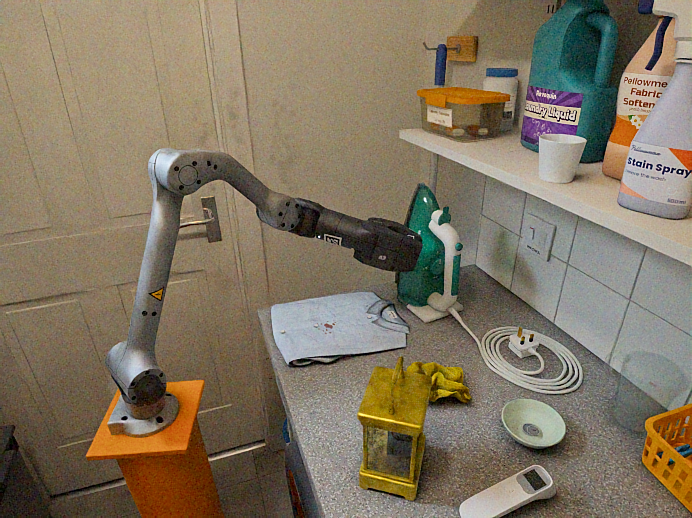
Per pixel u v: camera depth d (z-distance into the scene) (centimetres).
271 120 121.3
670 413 63.2
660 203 47.2
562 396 77.3
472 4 104.0
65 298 128.7
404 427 54.2
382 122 132.8
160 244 67.7
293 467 95.4
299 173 130.7
